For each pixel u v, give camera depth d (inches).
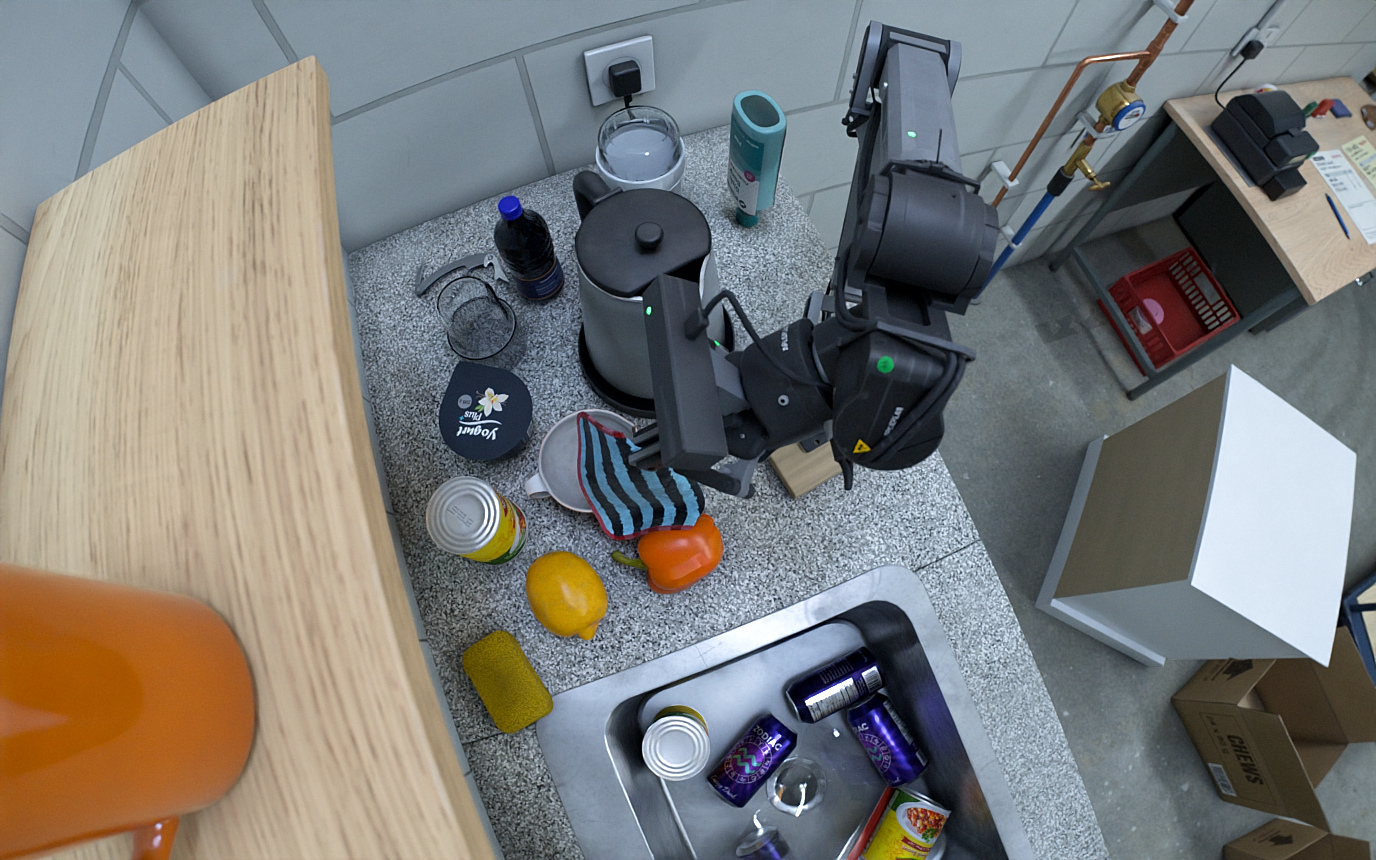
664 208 20.33
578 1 22.44
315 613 6.72
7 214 8.55
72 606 4.17
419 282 29.44
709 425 13.53
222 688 5.70
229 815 5.82
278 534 7.04
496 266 29.33
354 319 28.73
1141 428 53.17
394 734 6.28
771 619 24.24
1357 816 46.81
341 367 7.98
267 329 8.04
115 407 7.66
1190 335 68.48
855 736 28.49
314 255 8.45
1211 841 48.15
